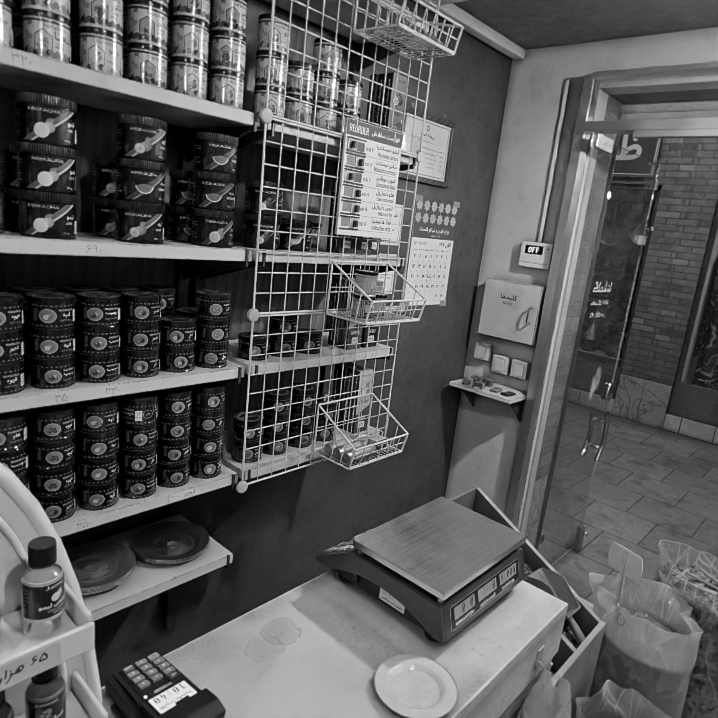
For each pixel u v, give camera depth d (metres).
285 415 1.670
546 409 2.695
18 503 0.488
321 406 1.801
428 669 0.949
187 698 0.781
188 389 1.411
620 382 6.020
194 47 1.203
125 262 1.482
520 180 2.587
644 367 5.858
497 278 2.711
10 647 0.468
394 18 1.602
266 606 1.072
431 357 2.638
